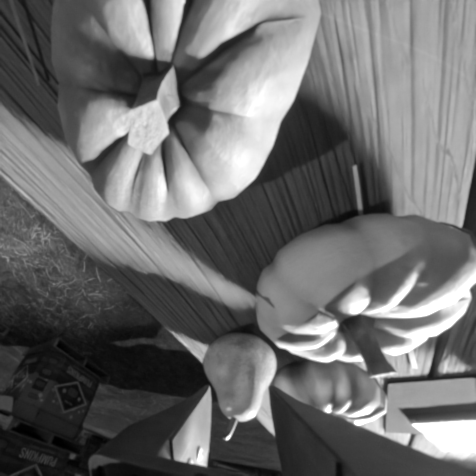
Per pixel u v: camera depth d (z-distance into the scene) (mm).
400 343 87
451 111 60
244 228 117
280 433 78
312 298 91
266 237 117
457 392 159
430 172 73
